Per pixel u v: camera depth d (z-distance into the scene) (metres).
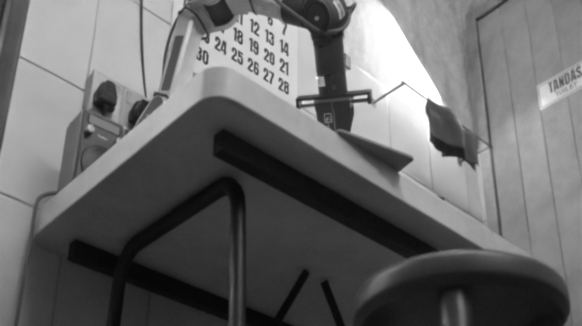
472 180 2.643
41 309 1.393
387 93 2.317
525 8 2.717
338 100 1.468
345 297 1.587
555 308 0.826
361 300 0.851
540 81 2.571
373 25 2.501
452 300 0.777
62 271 1.445
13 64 1.511
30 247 1.316
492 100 2.706
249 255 1.438
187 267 1.484
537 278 0.790
